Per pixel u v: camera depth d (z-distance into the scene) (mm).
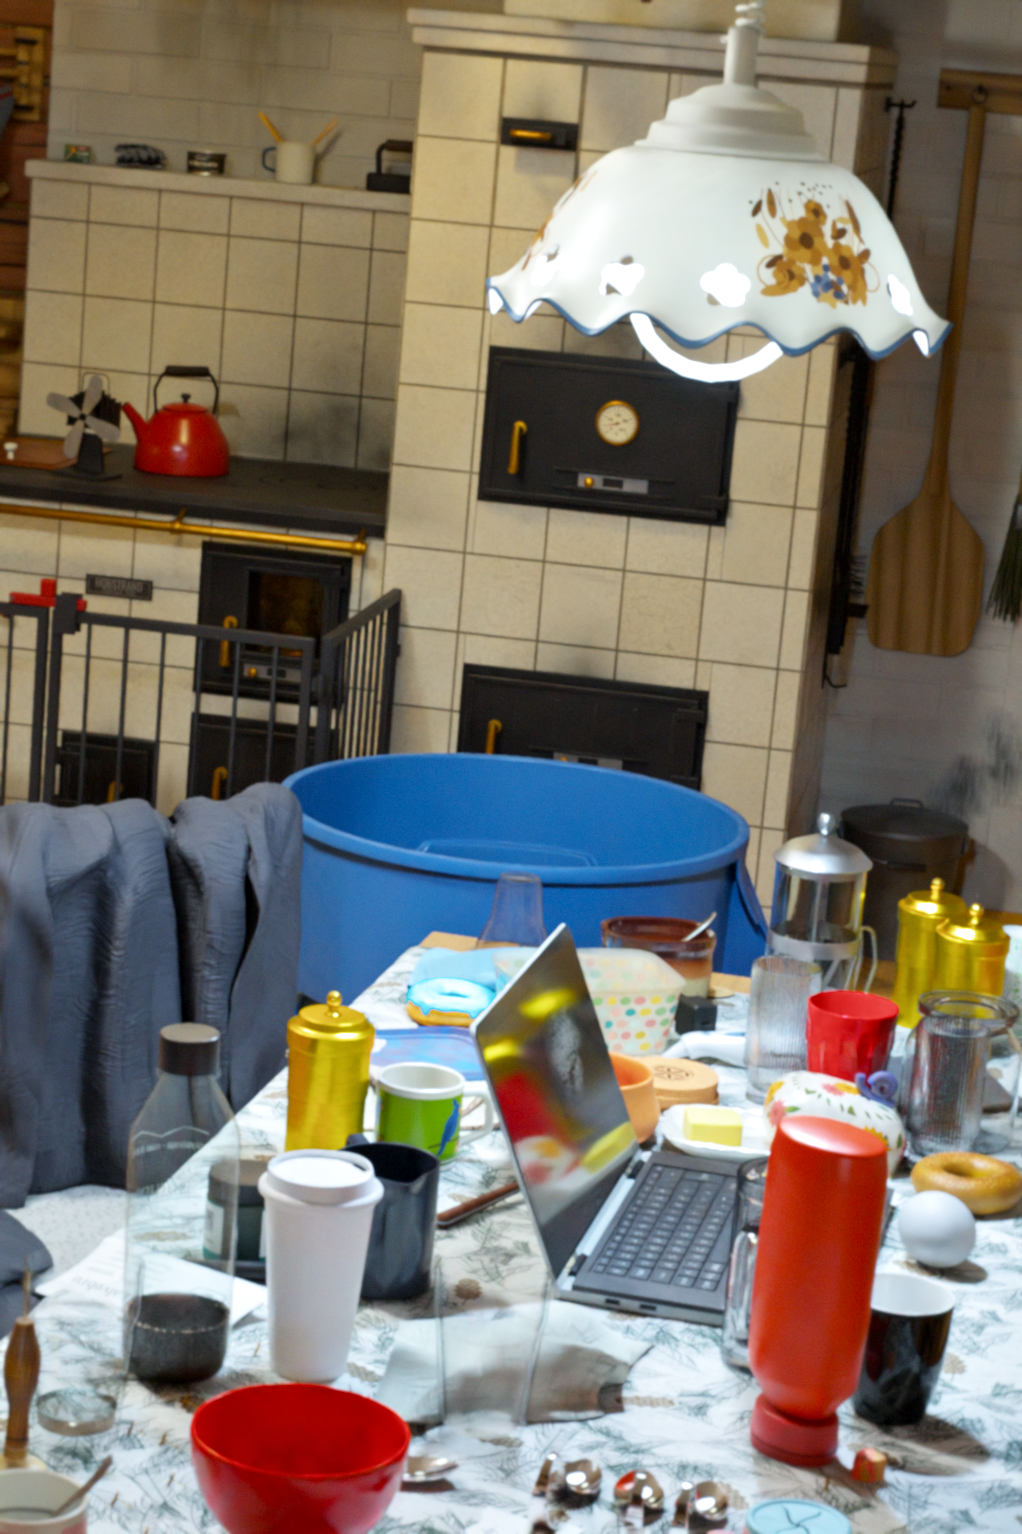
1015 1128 3213
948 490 6635
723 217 2657
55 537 6305
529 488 5995
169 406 6473
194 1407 2412
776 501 5941
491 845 4550
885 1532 2304
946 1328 2466
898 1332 2449
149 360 6781
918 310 2751
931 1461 2425
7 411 6995
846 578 6340
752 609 5989
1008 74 6476
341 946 4074
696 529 5978
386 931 4024
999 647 6736
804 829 6538
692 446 5925
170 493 6231
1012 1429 2484
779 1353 2384
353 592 6222
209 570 6236
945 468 6624
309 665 5520
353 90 6738
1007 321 6596
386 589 6106
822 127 5792
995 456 6656
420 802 4524
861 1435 2464
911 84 6535
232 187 6650
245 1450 2234
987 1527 2313
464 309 5973
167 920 3603
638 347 5929
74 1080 3588
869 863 3392
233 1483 2121
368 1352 2538
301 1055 2894
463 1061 3270
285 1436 2248
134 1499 2255
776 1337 2384
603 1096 2945
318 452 6754
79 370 6813
